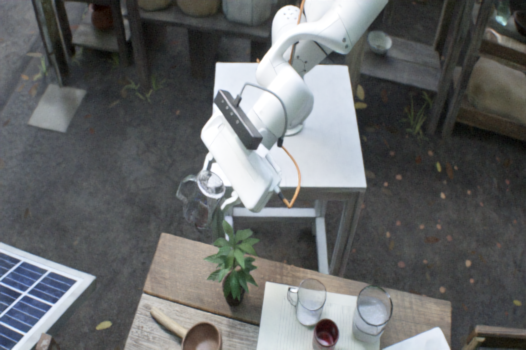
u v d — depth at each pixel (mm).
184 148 2446
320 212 2048
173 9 2517
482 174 2374
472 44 2083
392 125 2548
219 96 907
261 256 2117
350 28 950
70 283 1234
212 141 992
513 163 2419
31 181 2327
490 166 2404
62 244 2133
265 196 921
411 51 2516
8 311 1063
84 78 2734
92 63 2808
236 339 1094
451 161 2419
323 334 1092
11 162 2393
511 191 2315
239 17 2389
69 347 1869
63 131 2503
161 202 2267
